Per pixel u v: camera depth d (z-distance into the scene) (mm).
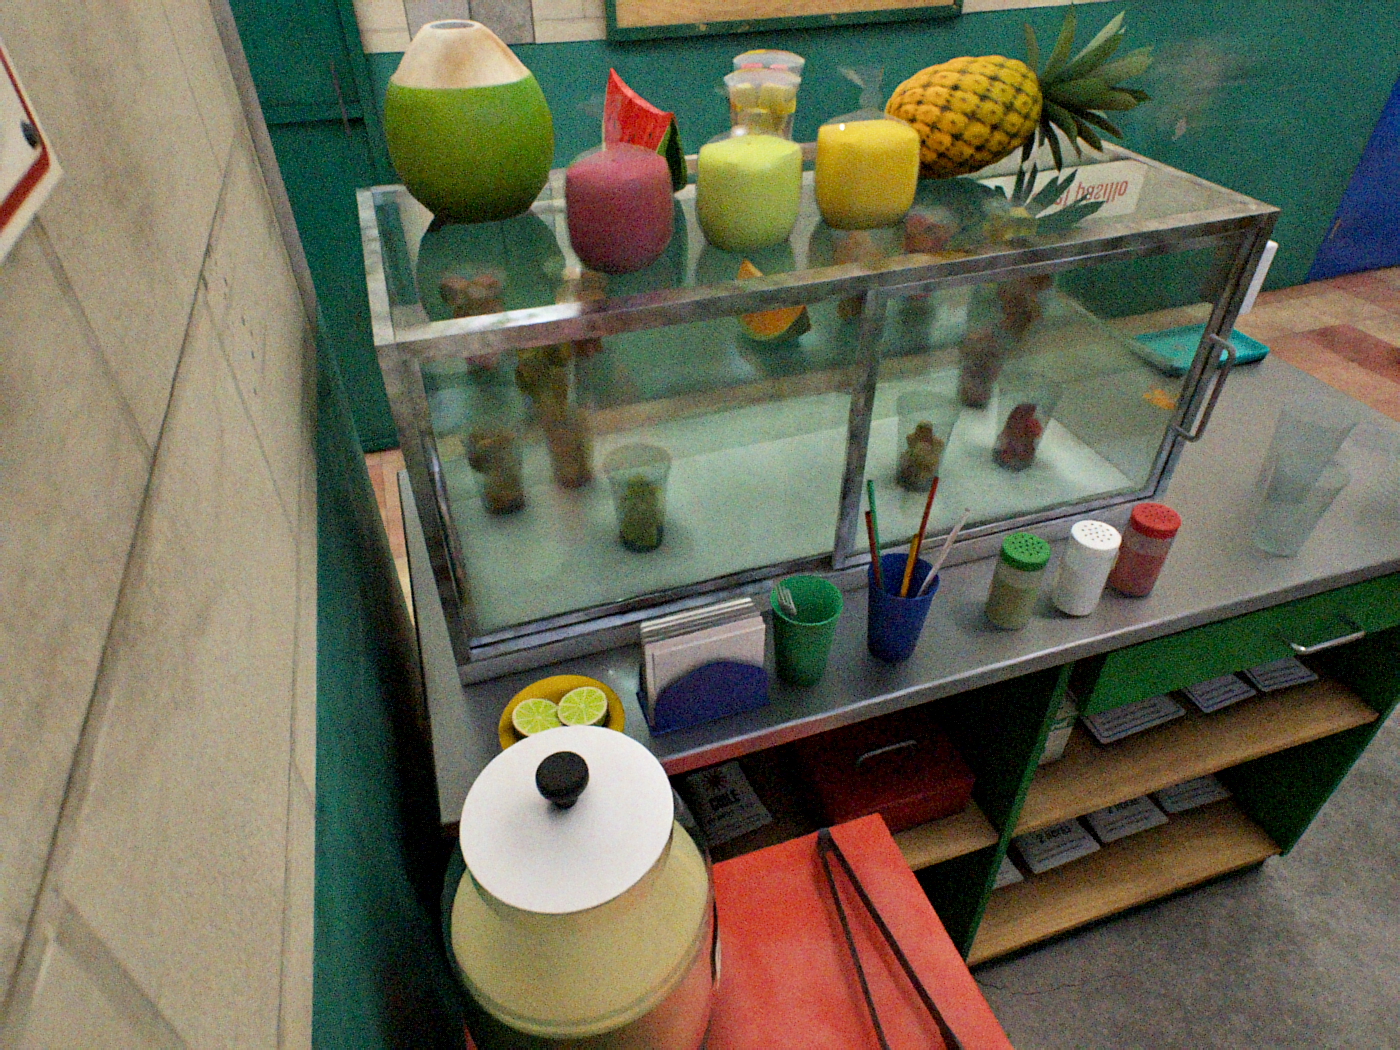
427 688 939
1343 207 3732
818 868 905
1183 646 1071
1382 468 1252
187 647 372
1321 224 3740
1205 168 3372
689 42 2514
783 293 786
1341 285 3909
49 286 314
